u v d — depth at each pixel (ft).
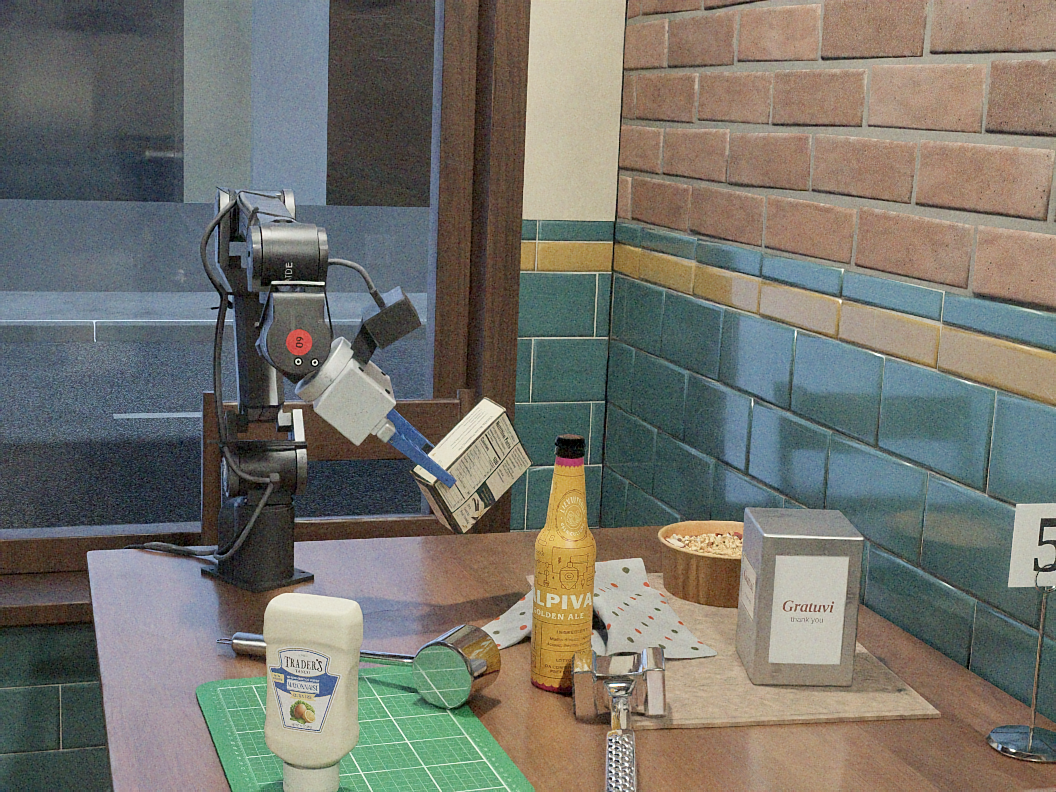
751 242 6.319
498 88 7.478
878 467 5.371
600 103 7.649
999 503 4.703
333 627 3.614
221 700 4.309
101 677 4.490
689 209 6.927
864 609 5.389
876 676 4.692
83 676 7.417
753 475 6.318
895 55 5.236
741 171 6.384
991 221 4.734
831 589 4.530
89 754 7.496
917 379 5.125
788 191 6.014
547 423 7.880
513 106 7.517
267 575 5.368
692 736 4.213
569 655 4.473
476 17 7.669
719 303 6.622
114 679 4.461
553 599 4.446
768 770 4.010
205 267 5.435
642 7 7.397
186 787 3.774
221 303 5.525
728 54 6.489
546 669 4.489
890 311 5.296
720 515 6.634
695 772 3.980
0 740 7.354
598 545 6.068
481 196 7.689
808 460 5.867
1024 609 4.583
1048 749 4.151
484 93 7.607
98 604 5.119
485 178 7.615
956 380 4.913
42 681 7.362
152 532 7.684
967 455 4.856
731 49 6.461
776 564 4.512
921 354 5.102
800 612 4.541
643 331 7.447
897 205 5.252
